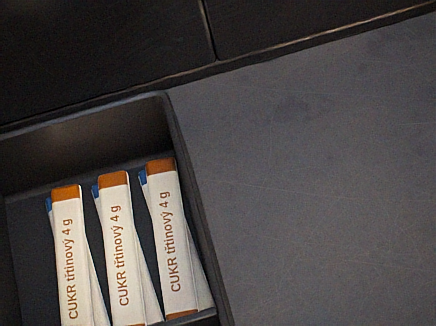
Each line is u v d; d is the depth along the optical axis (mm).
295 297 440
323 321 430
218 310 380
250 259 455
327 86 506
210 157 493
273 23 495
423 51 508
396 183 465
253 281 448
